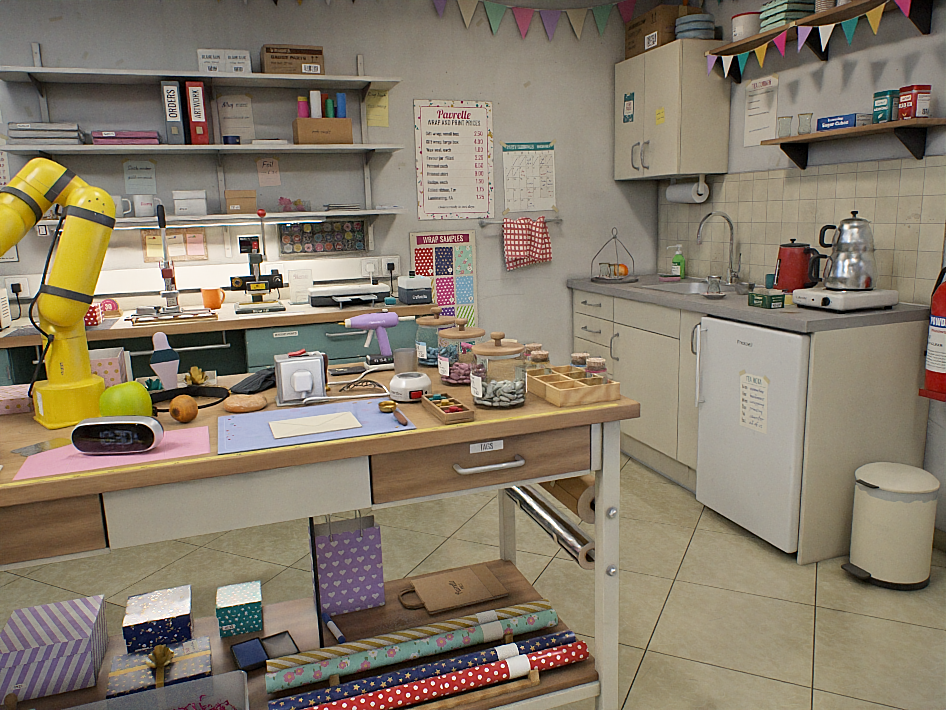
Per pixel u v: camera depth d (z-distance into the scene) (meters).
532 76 3.817
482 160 3.803
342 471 1.340
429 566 2.701
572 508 1.623
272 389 1.711
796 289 2.733
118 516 1.224
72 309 1.368
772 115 3.291
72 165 3.197
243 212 3.281
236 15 3.306
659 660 2.098
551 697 1.595
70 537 1.201
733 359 2.796
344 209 3.408
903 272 2.727
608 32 3.913
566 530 1.732
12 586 2.656
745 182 3.491
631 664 2.084
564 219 4.023
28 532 1.179
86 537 1.209
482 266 3.913
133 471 1.185
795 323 2.473
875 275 2.597
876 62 2.760
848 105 2.899
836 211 2.995
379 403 1.476
